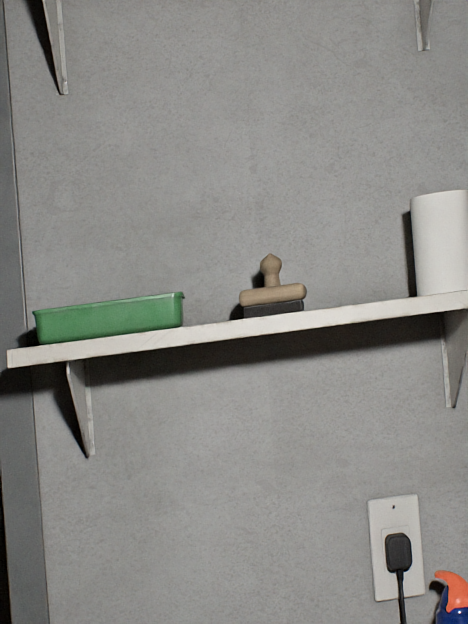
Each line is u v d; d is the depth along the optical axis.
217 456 1.448
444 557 1.456
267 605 1.447
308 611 1.449
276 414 1.451
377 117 1.462
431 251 1.329
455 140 1.465
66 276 1.445
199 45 1.456
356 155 1.460
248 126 1.456
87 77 1.450
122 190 1.449
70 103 1.449
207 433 1.448
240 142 1.455
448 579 1.359
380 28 1.464
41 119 1.447
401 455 1.456
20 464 1.429
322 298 1.456
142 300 1.258
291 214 1.456
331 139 1.459
